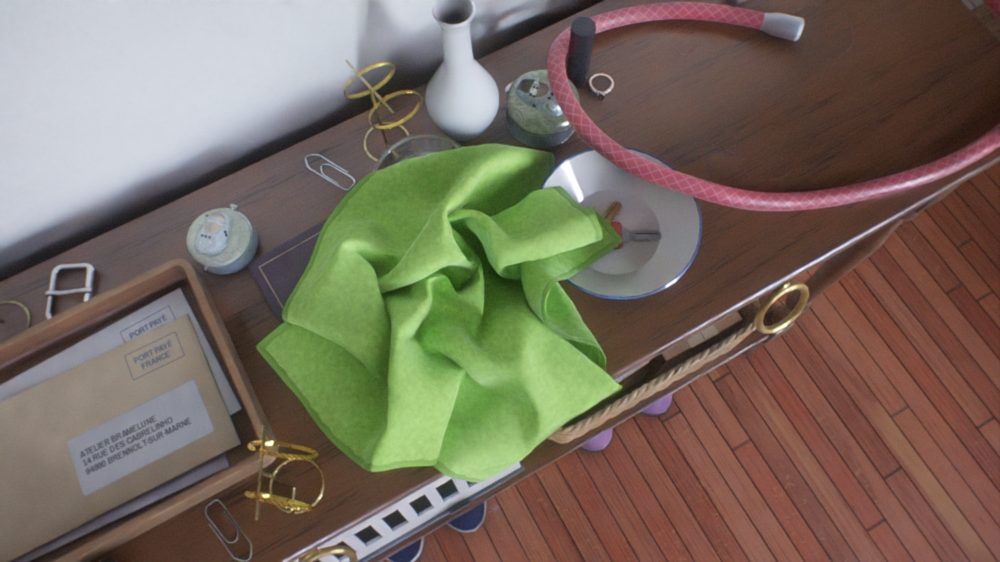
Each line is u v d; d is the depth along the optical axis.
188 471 0.540
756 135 0.644
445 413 0.540
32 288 0.599
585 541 1.286
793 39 0.669
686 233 0.592
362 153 0.640
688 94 0.659
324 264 0.569
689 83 0.663
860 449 1.338
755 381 1.382
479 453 0.552
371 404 0.547
